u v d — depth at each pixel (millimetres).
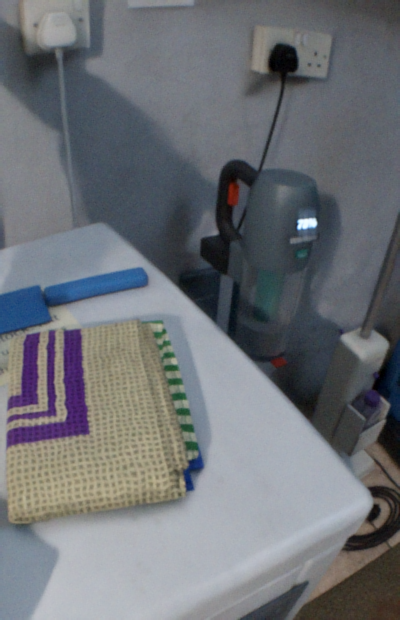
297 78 628
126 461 346
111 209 712
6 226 647
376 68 647
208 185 754
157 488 347
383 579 1244
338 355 1080
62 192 647
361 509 374
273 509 367
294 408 430
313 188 555
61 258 573
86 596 326
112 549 347
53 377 390
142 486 345
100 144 609
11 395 377
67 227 701
